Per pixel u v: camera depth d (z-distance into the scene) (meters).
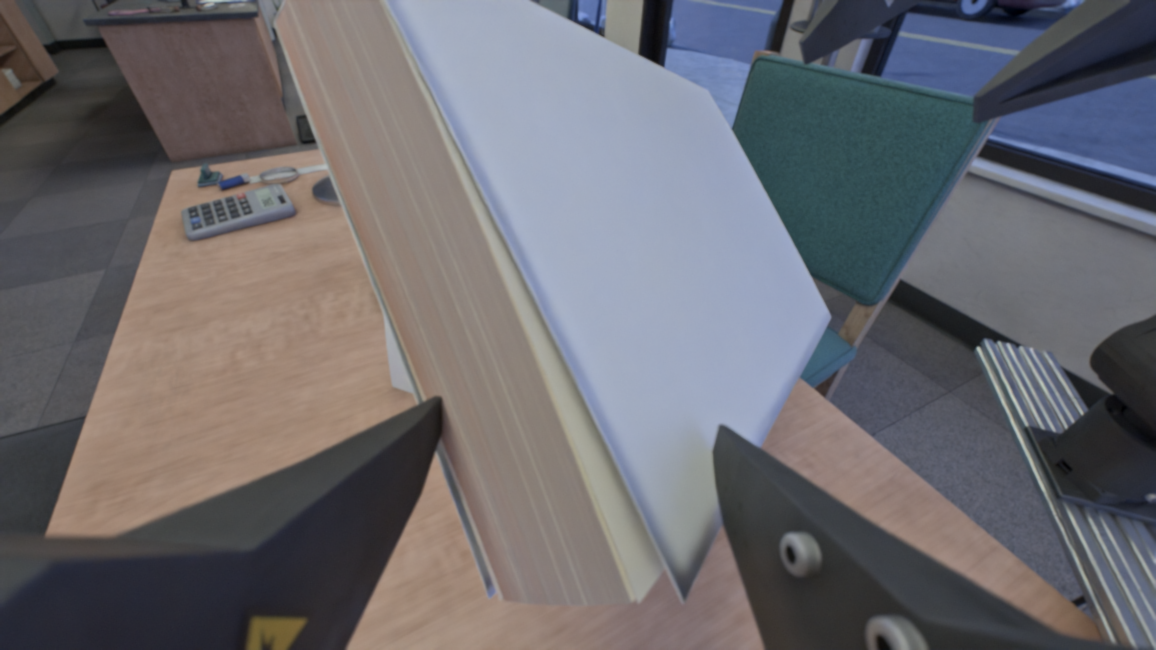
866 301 0.861
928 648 0.052
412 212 0.100
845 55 1.700
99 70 4.605
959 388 1.465
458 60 0.099
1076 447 0.351
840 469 0.393
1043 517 1.143
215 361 0.485
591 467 0.090
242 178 0.811
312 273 0.610
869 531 0.070
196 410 0.436
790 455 0.403
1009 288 1.462
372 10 0.092
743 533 0.091
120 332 0.518
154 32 2.470
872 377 1.499
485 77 0.104
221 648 0.051
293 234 0.687
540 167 0.105
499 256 0.089
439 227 0.096
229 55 2.658
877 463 0.398
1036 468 0.385
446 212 0.094
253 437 0.413
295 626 0.063
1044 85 0.133
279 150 2.987
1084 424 0.348
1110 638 0.293
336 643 0.075
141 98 2.596
